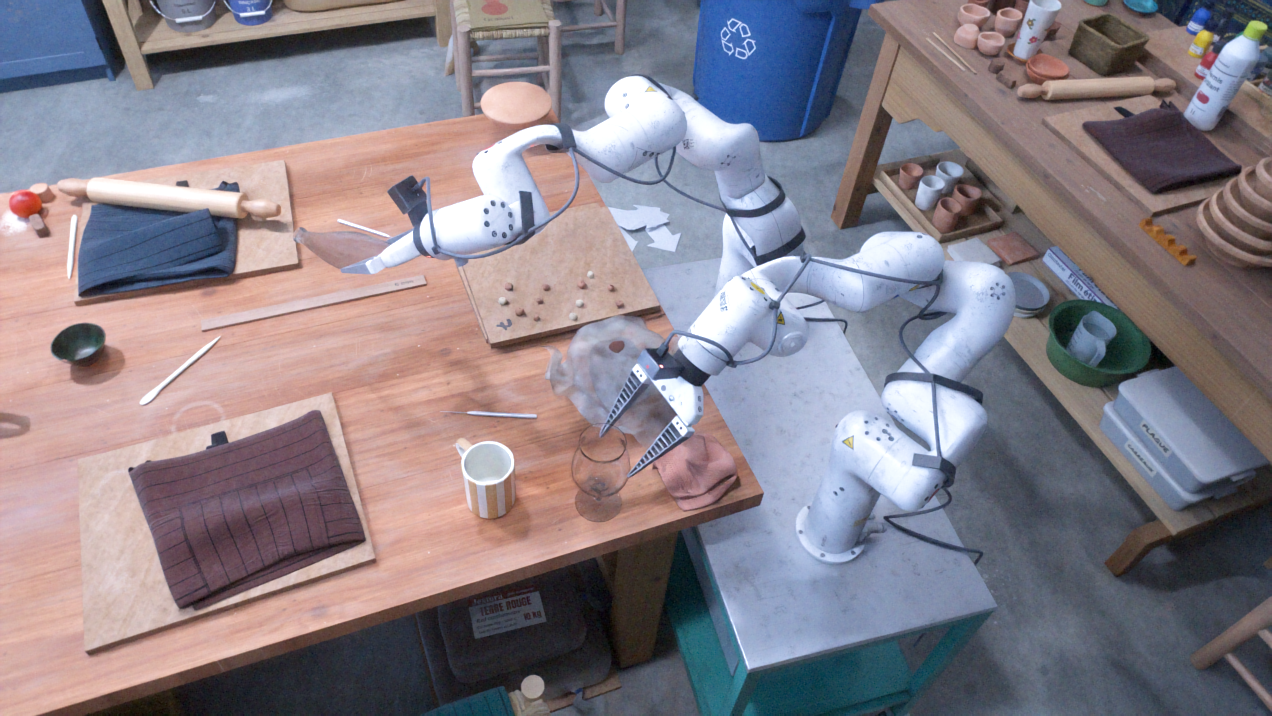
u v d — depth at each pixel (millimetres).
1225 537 2360
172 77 3456
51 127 3209
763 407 1778
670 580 1946
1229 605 2228
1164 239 1940
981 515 2361
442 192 1924
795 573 1542
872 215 3155
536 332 1637
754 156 1499
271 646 1261
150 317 1642
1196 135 2192
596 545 1393
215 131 3248
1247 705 2060
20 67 3239
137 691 1220
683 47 3822
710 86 3350
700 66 3383
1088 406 2370
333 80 3505
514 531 1397
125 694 1215
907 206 2859
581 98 3523
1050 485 2438
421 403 1550
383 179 1941
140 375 1553
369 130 3305
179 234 1705
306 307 1673
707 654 1841
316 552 1335
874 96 2731
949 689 2046
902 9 2589
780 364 1856
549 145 1372
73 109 3286
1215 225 1956
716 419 1565
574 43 3791
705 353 1253
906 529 1606
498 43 3755
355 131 3296
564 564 1401
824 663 1843
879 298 1332
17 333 1598
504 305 1677
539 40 3414
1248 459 2084
